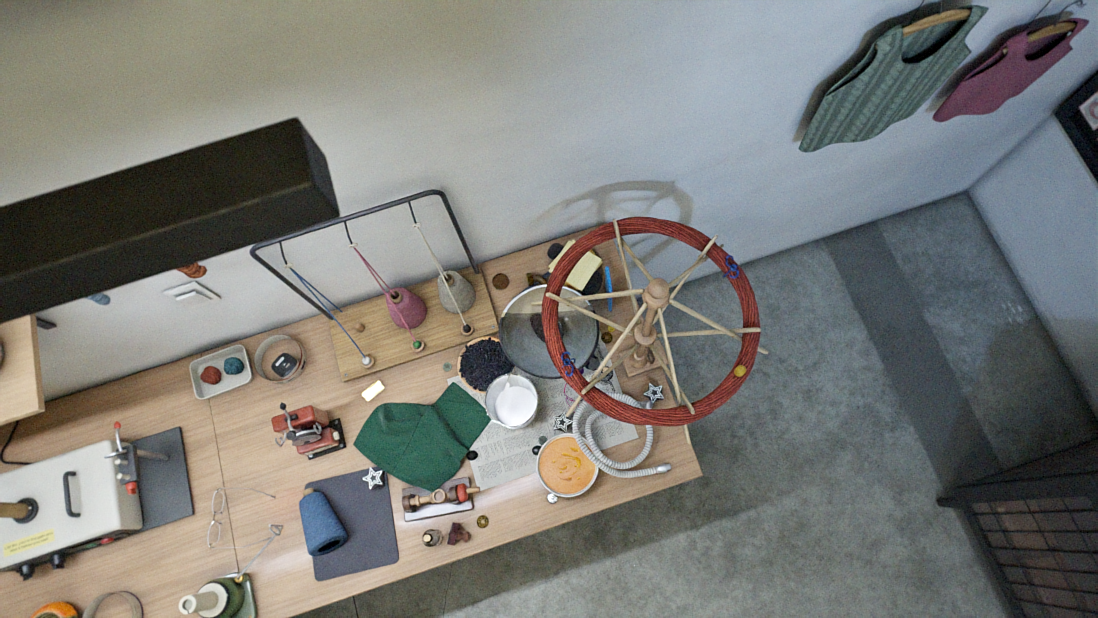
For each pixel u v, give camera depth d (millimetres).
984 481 2217
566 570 2526
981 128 2273
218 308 1732
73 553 1774
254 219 460
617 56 1302
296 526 1782
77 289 471
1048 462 2170
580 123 1475
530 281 1916
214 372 1871
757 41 1402
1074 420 2603
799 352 2726
